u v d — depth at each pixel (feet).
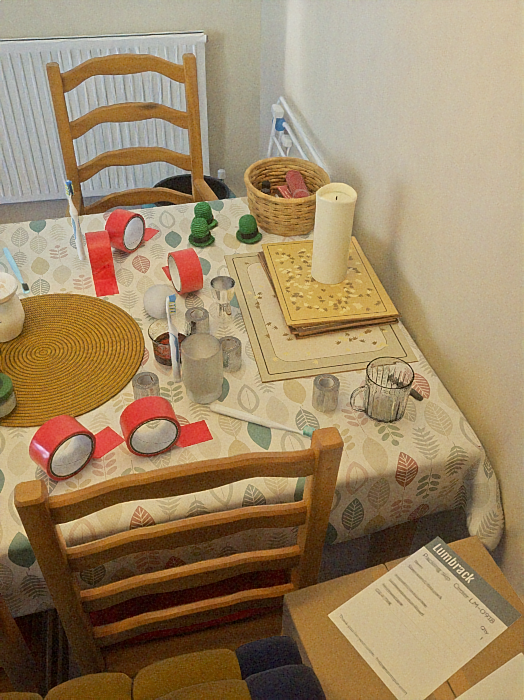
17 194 8.812
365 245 5.645
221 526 3.016
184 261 4.596
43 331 4.436
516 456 3.711
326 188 4.467
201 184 6.791
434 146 4.201
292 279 4.741
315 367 4.219
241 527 3.074
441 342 4.448
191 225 5.167
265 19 8.096
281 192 5.516
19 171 8.645
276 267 4.847
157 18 8.078
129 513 3.419
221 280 4.491
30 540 2.760
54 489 3.521
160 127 8.649
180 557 3.684
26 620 4.087
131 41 7.916
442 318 4.388
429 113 4.214
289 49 7.213
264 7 8.071
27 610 3.623
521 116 3.277
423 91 4.258
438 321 4.452
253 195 5.268
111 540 2.953
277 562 3.443
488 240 3.710
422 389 4.102
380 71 4.887
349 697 2.770
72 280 4.886
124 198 6.847
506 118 3.402
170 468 2.668
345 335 4.453
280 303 4.537
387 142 4.918
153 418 3.517
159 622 3.546
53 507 2.676
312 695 2.178
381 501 3.815
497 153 3.519
